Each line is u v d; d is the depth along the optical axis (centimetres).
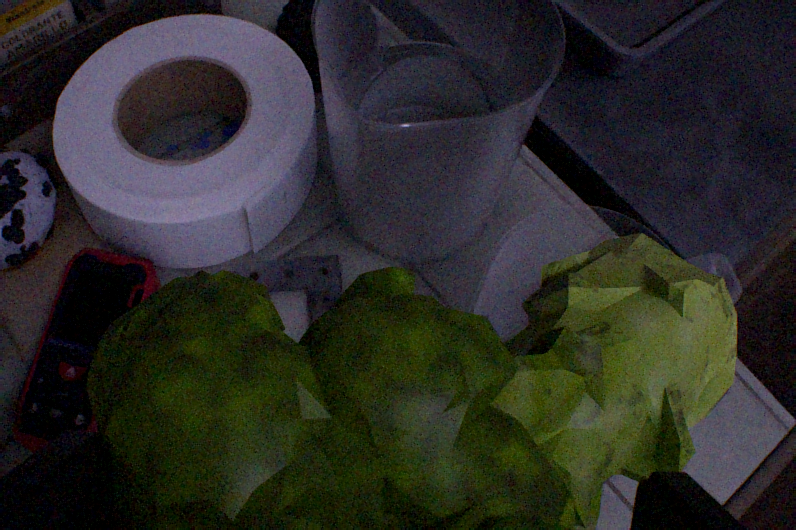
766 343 141.2
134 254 46.2
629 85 54.1
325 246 48.1
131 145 49.1
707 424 43.8
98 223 45.0
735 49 56.6
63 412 39.6
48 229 46.6
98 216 43.9
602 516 41.2
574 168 53.1
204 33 48.7
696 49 56.2
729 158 51.6
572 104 52.9
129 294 43.0
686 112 53.2
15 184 45.2
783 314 144.2
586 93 53.5
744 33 57.5
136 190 43.0
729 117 53.3
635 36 56.0
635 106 53.2
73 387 40.4
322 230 48.6
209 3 53.2
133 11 49.9
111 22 49.3
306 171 47.2
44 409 39.6
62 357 41.0
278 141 44.8
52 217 46.7
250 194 43.2
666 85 54.3
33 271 46.4
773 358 139.8
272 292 46.6
